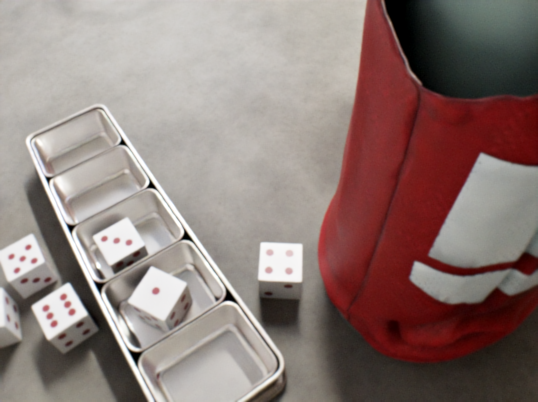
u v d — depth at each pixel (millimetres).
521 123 220
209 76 897
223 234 647
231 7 1073
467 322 423
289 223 654
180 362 519
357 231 400
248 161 741
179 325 551
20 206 696
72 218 669
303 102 831
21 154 775
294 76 884
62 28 1055
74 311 520
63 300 531
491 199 268
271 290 559
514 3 214
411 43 335
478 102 227
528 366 489
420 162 288
